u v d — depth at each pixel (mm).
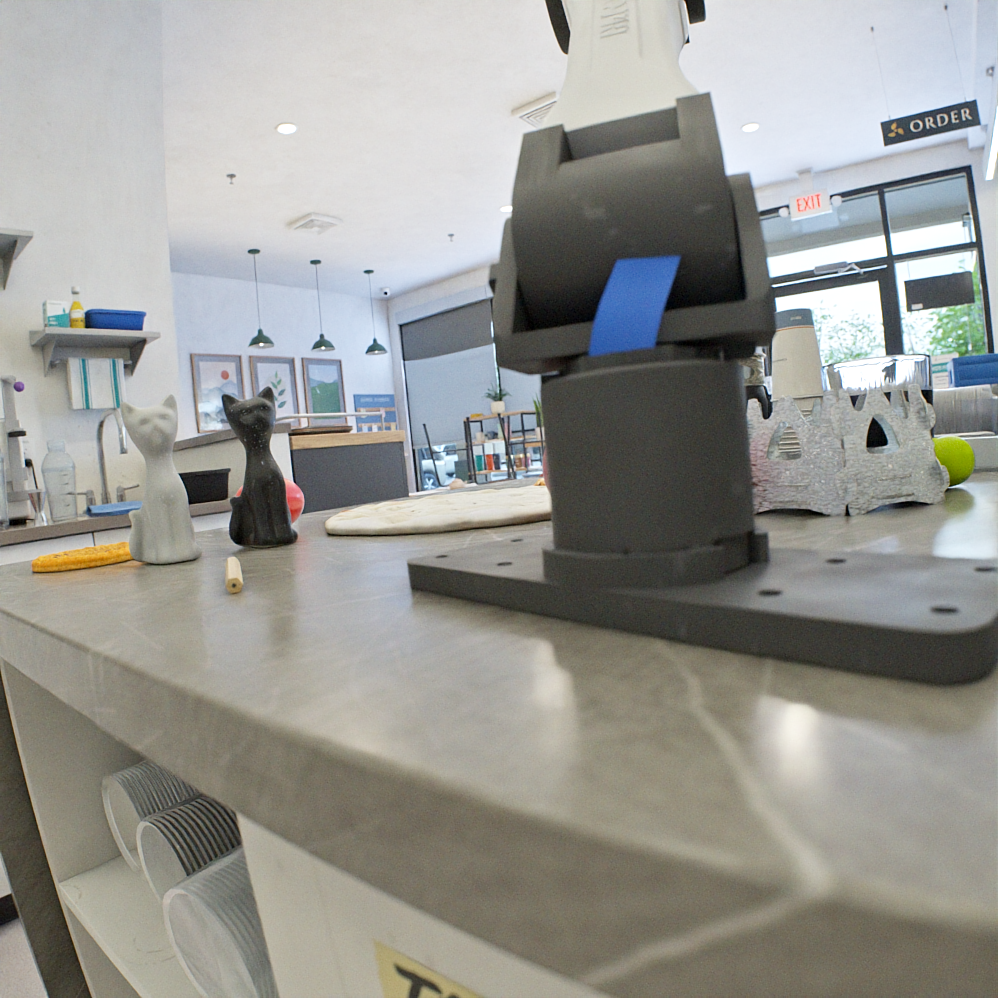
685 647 147
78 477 1957
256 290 6226
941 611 118
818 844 69
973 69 2880
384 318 7623
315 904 165
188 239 4806
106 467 2033
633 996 78
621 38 237
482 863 93
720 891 69
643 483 167
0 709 499
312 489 1930
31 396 1839
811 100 3433
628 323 174
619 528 171
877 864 63
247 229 4805
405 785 101
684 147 177
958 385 1801
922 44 2781
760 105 3506
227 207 4327
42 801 496
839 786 80
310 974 175
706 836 74
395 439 2205
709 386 165
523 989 119
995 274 3931
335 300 7033
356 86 3045
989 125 3090
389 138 3659
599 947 81
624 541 170
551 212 187
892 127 2707
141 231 2121
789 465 341
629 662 142
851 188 4450
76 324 1836
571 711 119
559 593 184
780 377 924
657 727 107
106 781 522
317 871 161
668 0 278
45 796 498
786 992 65
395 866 106
